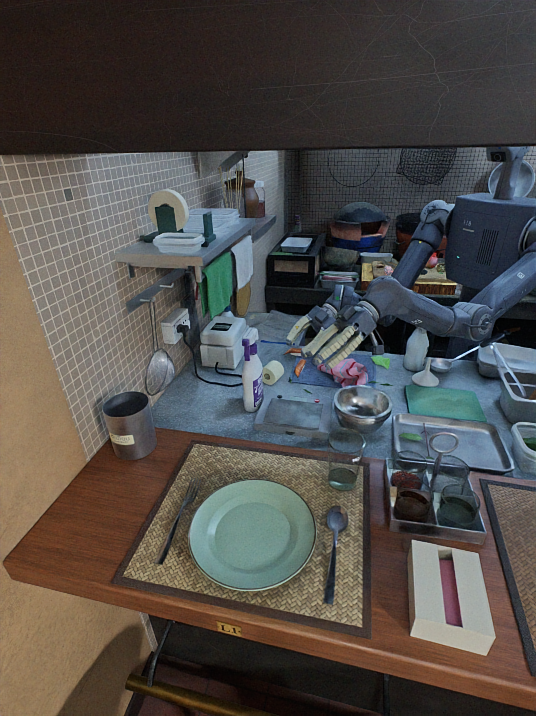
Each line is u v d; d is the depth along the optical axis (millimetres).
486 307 1108
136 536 727
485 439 1013
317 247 2459
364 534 717
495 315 1111
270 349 1465
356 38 424
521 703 535
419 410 1102
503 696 536
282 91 463
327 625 586
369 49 426
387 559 678
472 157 2594
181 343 1332
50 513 776
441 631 550
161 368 1208
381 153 2700
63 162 744
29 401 719
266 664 1254
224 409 1150
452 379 1262
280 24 433
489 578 645
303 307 3357
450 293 2227
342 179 2833
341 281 2322
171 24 456
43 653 819
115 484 838
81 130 538
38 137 556
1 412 663
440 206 1553
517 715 1067
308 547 674
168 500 795
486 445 994
